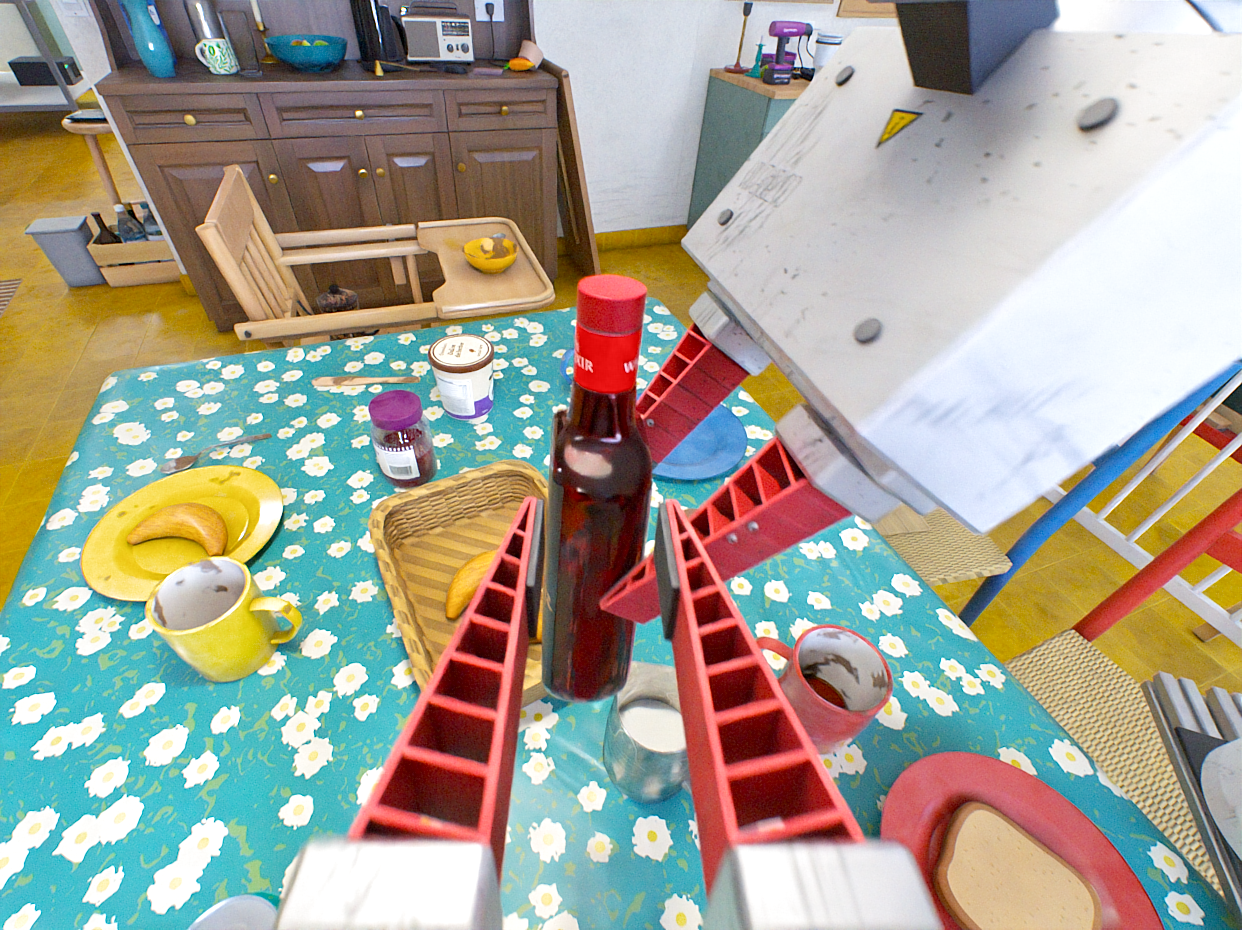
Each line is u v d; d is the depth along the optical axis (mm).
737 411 866
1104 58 109
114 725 494
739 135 2656
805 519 160
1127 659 1434
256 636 513
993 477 133
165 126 1849
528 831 449
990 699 545
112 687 518
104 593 569
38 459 1778
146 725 495
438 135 2141
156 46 1764
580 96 2643
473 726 101
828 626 490
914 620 608
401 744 94
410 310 1060
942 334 111
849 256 141
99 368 2147
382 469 707
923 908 74
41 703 503
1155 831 466
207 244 915
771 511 156
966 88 132
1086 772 497
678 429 231
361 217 2238
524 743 498
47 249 2468
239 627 490
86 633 555
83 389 2049
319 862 76
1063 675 895
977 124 127
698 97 2839
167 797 455
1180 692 530
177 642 468
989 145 122
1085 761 504
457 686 114
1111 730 834
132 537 621
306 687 526
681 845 447
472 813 99
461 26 2165
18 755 471
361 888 74
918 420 118
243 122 1914
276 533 657
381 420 644
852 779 489
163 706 507
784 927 72
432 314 1079
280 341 1065
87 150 4098
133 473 716
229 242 960
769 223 175
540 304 1127
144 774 467
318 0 2100
